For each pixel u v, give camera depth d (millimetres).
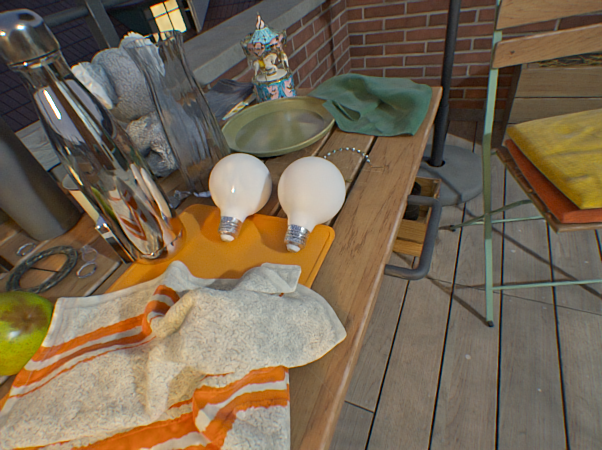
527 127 804
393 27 1734
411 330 1050
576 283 956
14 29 235
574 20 1435
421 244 1200
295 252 360
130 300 357
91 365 290
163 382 247
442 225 1350
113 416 252
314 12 1438
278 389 253
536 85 1378
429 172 1495
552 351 930
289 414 250
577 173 656
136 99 479
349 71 1950
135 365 278
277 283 313
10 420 268
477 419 846
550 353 927
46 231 467
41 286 397
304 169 352
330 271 345
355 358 282
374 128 542
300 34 1360
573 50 772
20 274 424
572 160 684
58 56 263
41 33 248
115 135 303
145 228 352
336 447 858
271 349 238
